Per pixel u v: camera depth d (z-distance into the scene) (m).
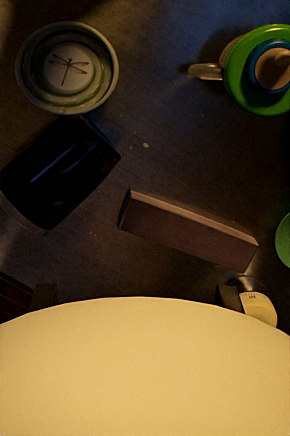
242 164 0.443
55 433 0.050
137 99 0.420
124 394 0.052
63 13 0.374
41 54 0.396
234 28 0.359
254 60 0.307
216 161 0.447
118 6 0.364
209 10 0.354
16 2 0.373
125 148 0.457
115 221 0.513
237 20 0.355
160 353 0.057
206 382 0.053
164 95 0.413
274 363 0.057
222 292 0.094
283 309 0.545
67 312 0.069
